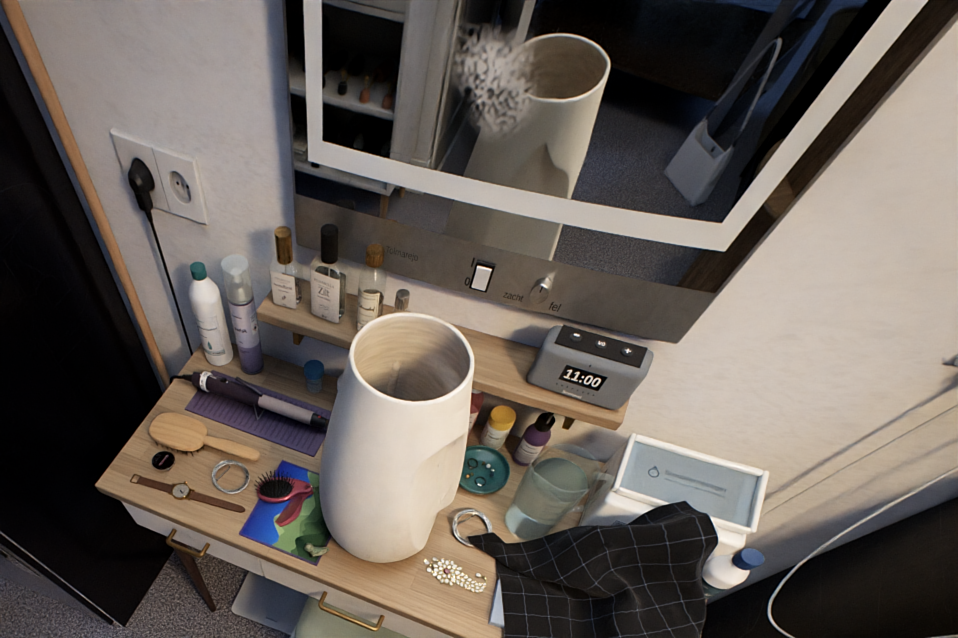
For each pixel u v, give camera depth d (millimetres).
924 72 479
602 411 713
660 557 683
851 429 710
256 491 866
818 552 899
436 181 612
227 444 874
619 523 757
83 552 1237
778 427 738
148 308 1063
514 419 835
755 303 626
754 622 950
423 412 491
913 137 503
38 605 1596
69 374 996
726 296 629
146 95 719
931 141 503
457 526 834
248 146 708
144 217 878
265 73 635
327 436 619
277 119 666
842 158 521
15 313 854
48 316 911
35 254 853
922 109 492
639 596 719
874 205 539
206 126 713
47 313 907
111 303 1031
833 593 823
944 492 746
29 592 1615
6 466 941
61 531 1137
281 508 847
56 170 844
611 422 710
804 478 790
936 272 566
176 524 902
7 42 742
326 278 727
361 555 736
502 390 737
